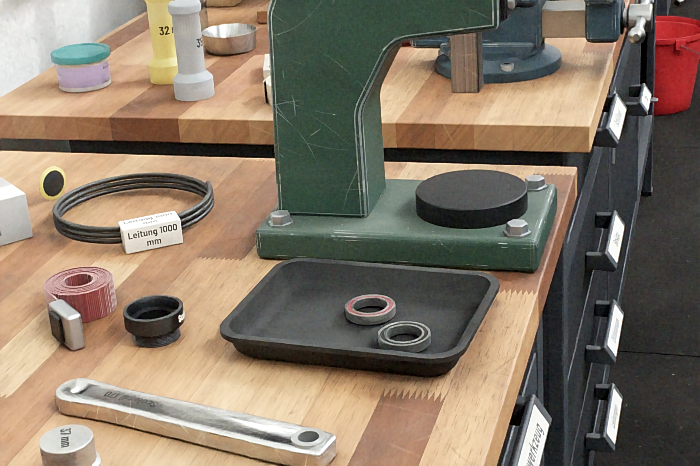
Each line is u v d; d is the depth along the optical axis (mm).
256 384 870
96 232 1105
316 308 966
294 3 999
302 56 1014
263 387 866
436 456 774
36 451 811
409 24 980
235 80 1571
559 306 1431
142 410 821
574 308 1566
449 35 980
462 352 849
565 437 1506
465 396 836
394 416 819
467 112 1390
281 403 844
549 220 1055
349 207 1055
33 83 1623
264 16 1826
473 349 895
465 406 825
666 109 3951
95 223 1165
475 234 1010
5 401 873
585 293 1699
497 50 1494
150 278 1044
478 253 1005
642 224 3194
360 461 774
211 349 922
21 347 946
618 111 1678
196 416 809
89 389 851
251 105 1470
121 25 2039
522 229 997
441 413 819
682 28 4056
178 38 1483
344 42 1000
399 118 1387
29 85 1615
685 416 2363
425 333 899
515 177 1072
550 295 1428
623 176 2324
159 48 1566
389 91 1483
